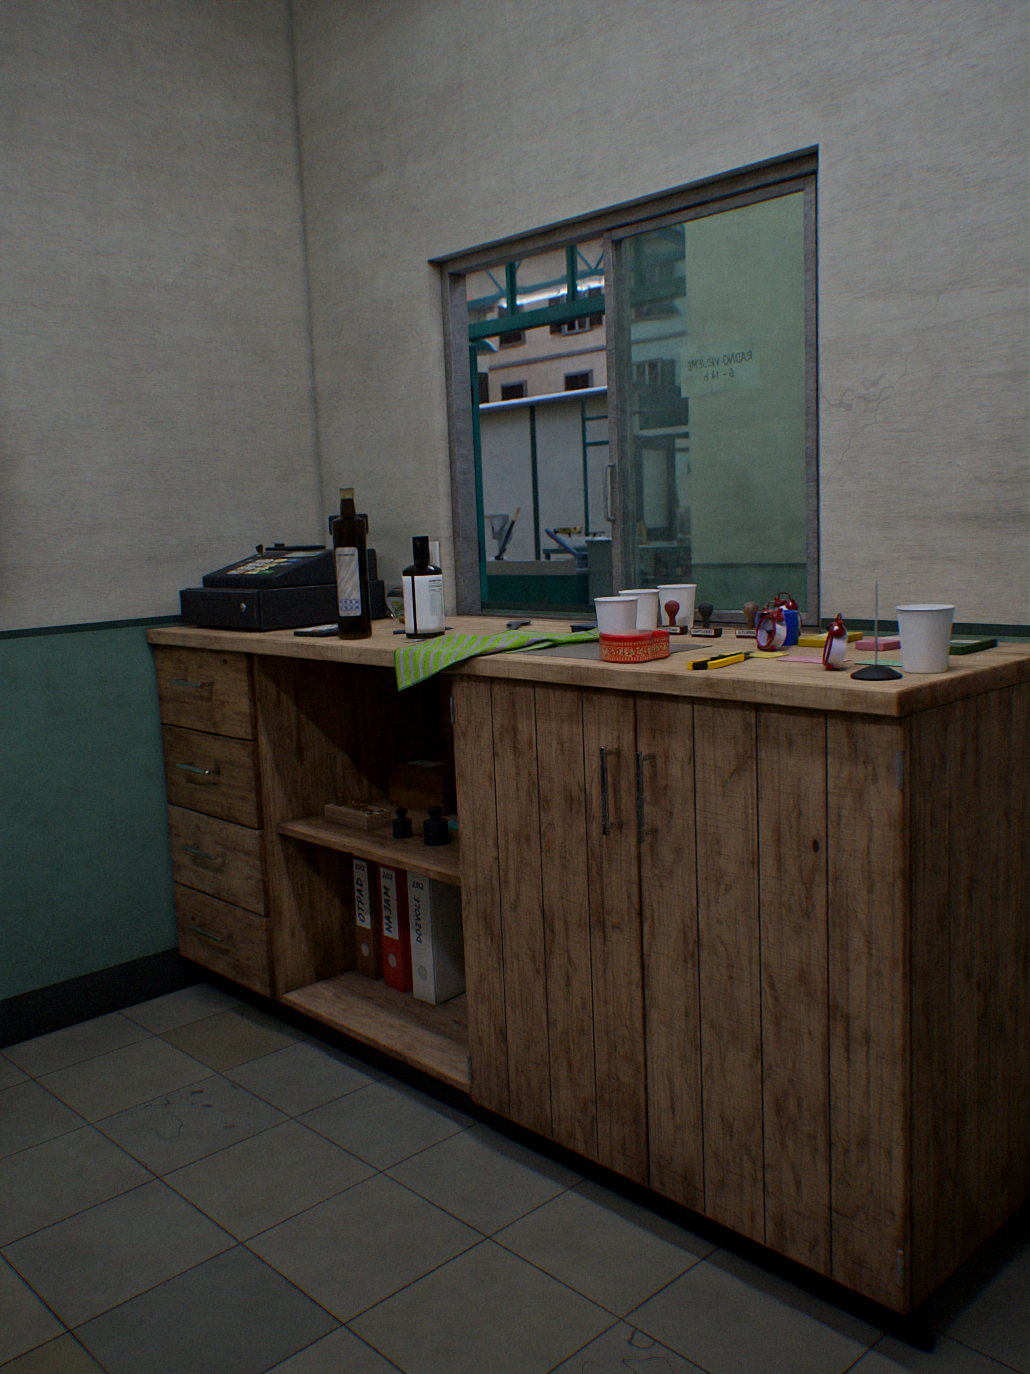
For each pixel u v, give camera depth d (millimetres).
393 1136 2367
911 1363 1688
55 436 2847
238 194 3135
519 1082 2195
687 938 1854
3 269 2740
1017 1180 1882
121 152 2912
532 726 2053
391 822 2762
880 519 2124
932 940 1632
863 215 2078
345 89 3072
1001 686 1727
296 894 2842
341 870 2928
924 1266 1679
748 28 2199
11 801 2832
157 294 2999
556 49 2540
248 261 3168
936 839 1620
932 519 2053
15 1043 2879
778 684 1653
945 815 1634
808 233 2217
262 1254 2003
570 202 2563
